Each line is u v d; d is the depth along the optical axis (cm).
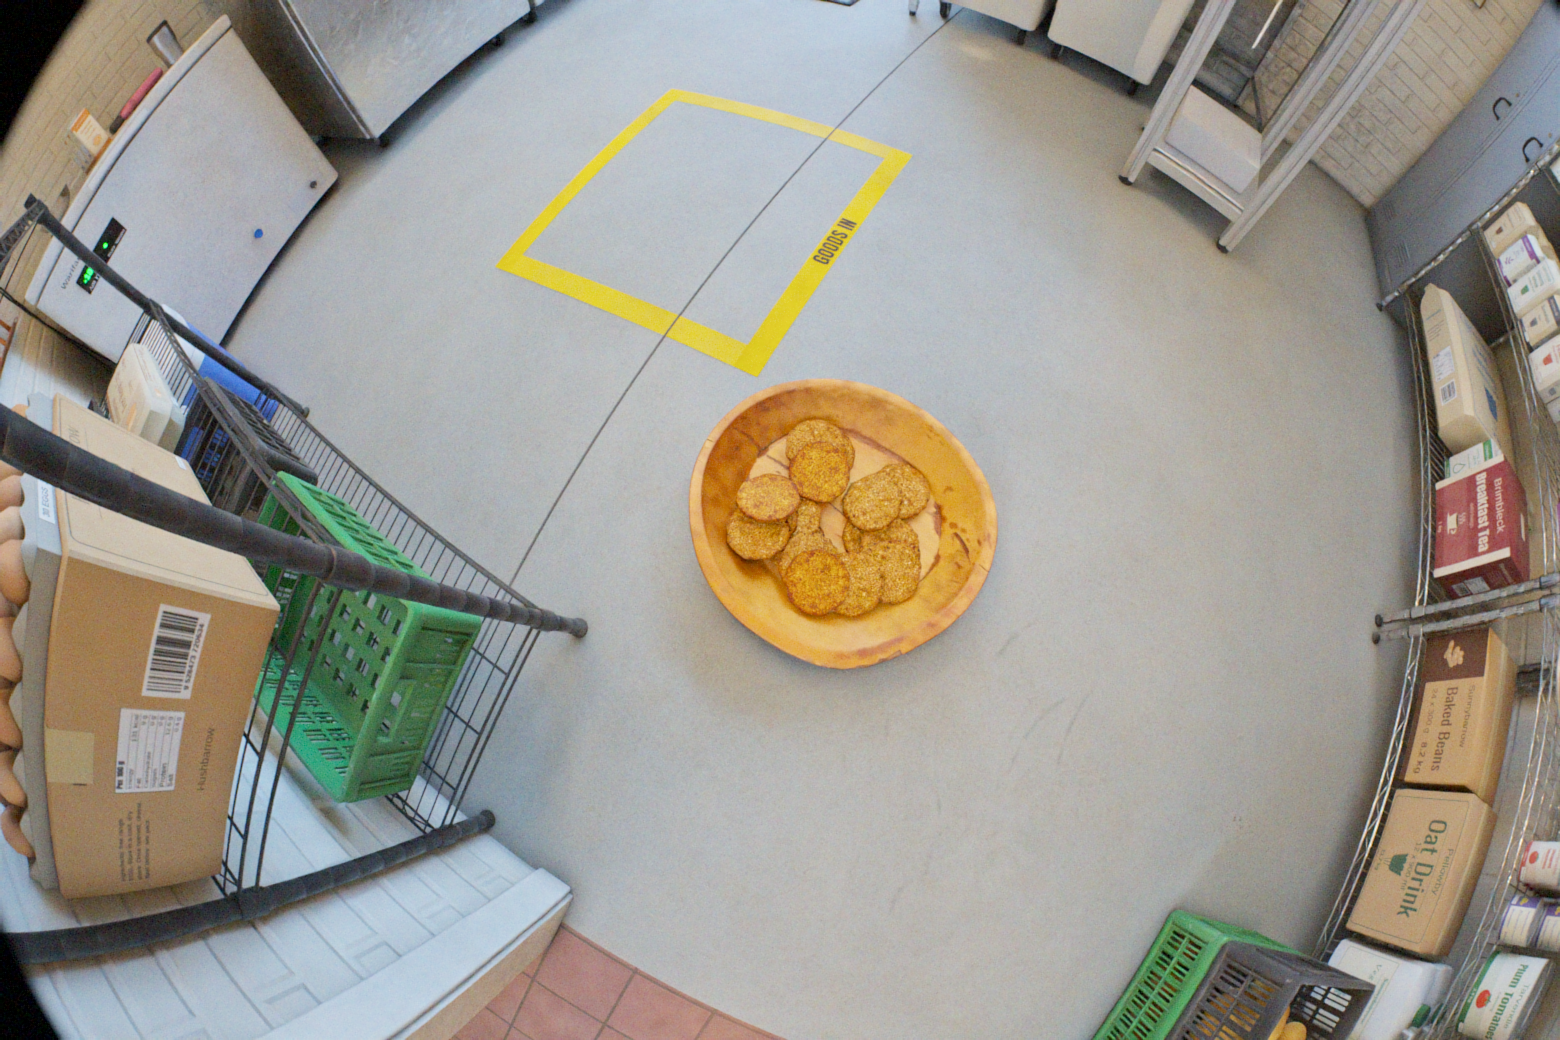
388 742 55.0
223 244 81.6
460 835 67.7
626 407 94.9
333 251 106.7
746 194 106.8
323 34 61.6
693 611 87.2
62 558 9.6
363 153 117.6
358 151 118.2
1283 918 73.4
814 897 77.3
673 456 92.9
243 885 28.7
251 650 28.3
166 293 68.4
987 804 81.0
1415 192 88.5
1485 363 73.7
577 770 80.9
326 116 94.9
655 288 100.7
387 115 100.7
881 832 80.0
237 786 27.3
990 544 81.0
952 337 99.1
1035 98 119.6
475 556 88.3
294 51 63.3
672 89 117.0
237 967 19.5
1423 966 34.2
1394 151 93.9
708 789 81.0
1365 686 84.7
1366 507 94.4
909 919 76.5
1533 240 37.6
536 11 135.6
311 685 64.4
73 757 9.3
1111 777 81.8
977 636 87.1
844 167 109.3
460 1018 42.0
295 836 42.3
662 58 121.5
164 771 18.9
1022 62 124.6
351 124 97.3
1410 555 92.0
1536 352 43.8
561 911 71.9
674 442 93.5
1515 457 70.0
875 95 116.6
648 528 90.0
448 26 96.2
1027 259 104.3
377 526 89.1
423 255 104.4
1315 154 123.8
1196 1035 49.5
